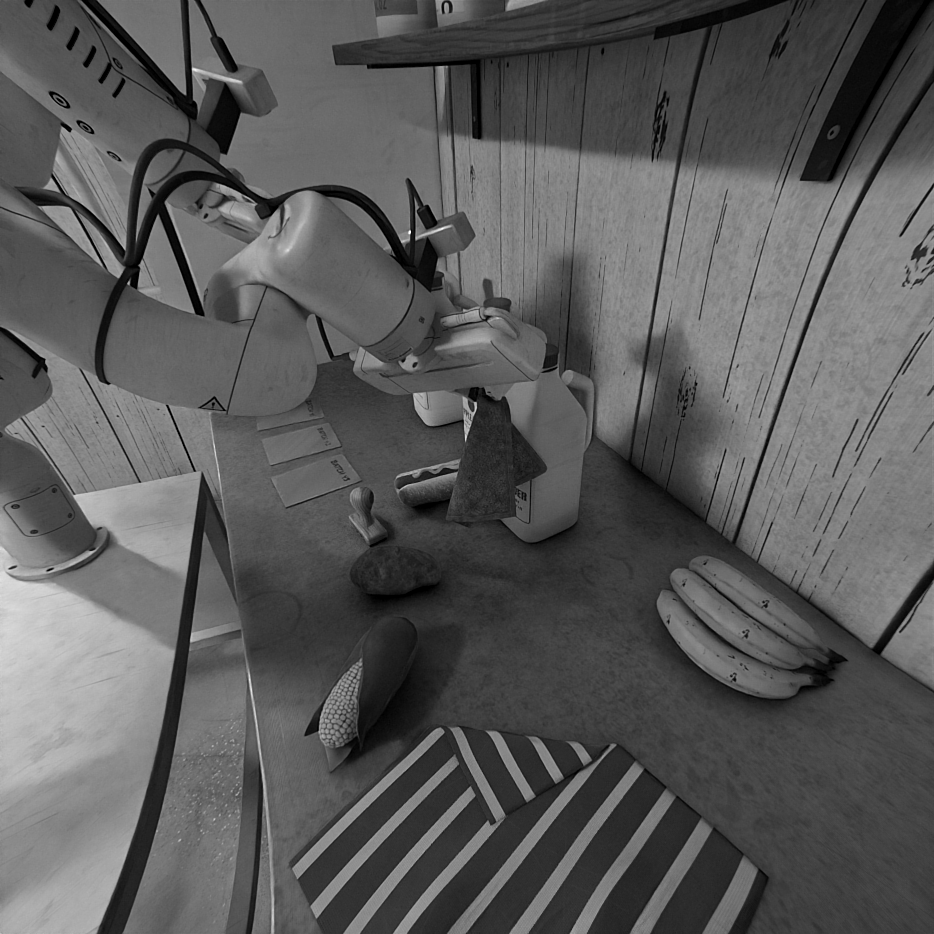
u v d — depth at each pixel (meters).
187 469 1.984
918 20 0.456
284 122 1.053
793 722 0.523
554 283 0.929
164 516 0.995
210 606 1.667
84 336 0.342
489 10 0.714
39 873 0.581
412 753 0.510
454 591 0.668
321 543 0.748
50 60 0.449
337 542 0.749
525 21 0.467
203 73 0.548
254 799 1.020
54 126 0.514
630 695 0.549
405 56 0.697
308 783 0.494
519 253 1.007
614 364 0.837
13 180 0.499
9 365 0.812
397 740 0.522
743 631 0.540
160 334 0.344
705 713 0.531
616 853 0.440
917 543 0.516
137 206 0.335
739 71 0.553
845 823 0.465
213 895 1.102
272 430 0.999
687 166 0.623
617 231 0.750
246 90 0.516
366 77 1.072
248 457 0.930
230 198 0.535
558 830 0.455
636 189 0.698
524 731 0.524
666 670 0.570
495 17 0.504
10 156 0.486
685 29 0.378
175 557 0.906
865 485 0.538
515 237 1.005
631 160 0.693
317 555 0.730
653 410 0.788
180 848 1.164
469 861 0.440
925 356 0.471
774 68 0.527
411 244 0.455
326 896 0.430
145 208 1.035
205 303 0.432
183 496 1.041
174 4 0.948
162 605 0.824
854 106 0.476
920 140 0.454
